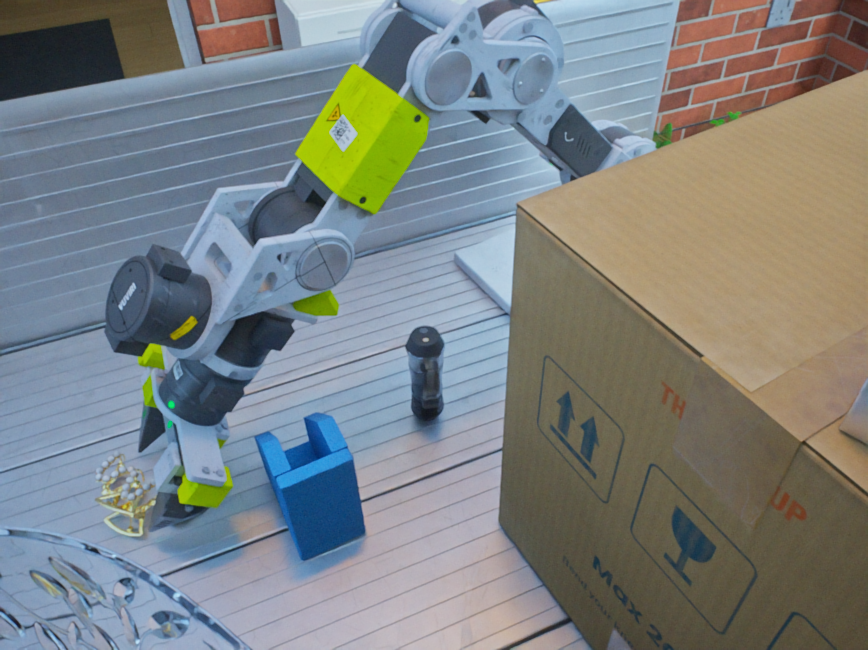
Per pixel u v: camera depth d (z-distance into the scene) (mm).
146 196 686
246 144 695
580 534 445
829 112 431
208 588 540
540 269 369
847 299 309
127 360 715
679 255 334
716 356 286
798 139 408
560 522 465
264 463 579
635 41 803
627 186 377
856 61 2443
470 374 693
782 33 2404
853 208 358
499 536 567
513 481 510
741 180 379
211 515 586
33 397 681
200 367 521
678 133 2502
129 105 629
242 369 526
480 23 458
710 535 325
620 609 435
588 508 422
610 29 780
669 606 381
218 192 505
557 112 561
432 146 782
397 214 821
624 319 322
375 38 494
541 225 357
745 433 279
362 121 481
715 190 373
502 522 563
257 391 684
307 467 496
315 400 673
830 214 355
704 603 350
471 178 831
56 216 664
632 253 336
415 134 487
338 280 512
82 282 717
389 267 812
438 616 522
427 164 794
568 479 431
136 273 468
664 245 340
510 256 801
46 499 599
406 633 513
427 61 452
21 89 3129
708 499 317
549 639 508
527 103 519
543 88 520
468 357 710
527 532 523
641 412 338
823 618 280
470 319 749
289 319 522
